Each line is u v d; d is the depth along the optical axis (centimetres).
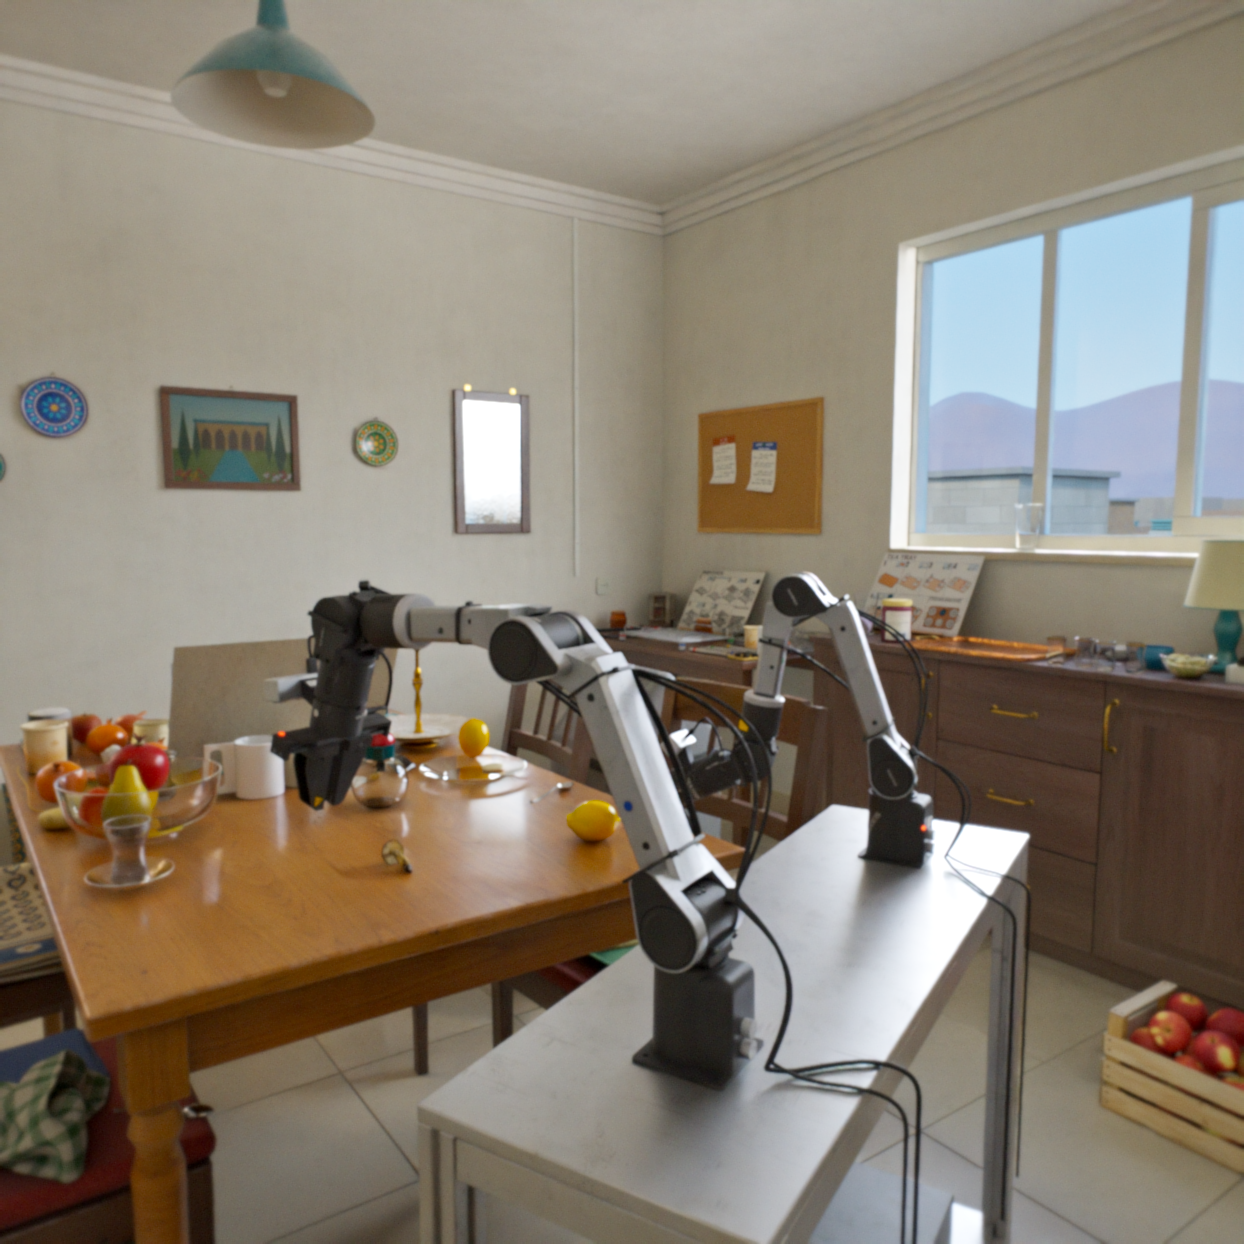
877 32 294.2
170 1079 108.6
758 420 420.1
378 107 346.9
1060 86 303.9
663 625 463.3
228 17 284.9
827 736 345.7
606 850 150.2
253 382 366.2
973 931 118.0
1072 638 311.8
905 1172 81.7
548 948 138.6
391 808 172.4
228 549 366.1
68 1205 118.5
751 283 420.1
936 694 306.0
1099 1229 174.8
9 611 327.9
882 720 138.0
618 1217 71.3
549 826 162.1
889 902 123.7
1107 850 264.0
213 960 112.7
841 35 296.0
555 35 295.7
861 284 371.8
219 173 353.4
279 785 180.9
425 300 401.9
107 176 333.4
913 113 342.9
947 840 147.7
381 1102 213.2
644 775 87.0
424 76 322.8
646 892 84.7
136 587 349.3
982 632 338.3
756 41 299.6
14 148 317.8
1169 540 295.3
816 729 184.6
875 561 374.5
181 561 357.1
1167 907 252.0
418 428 404.9
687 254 453.2
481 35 295.7
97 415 337.8
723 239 432.7
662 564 482.9
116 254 336.9
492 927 126.2
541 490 440.7
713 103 343.9
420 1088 218.5
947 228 339.8
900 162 354.0
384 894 132.6
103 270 335.1
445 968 129.5
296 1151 196.7
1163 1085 200.5
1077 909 272.1
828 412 389.2
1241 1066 203.3
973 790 297.2
